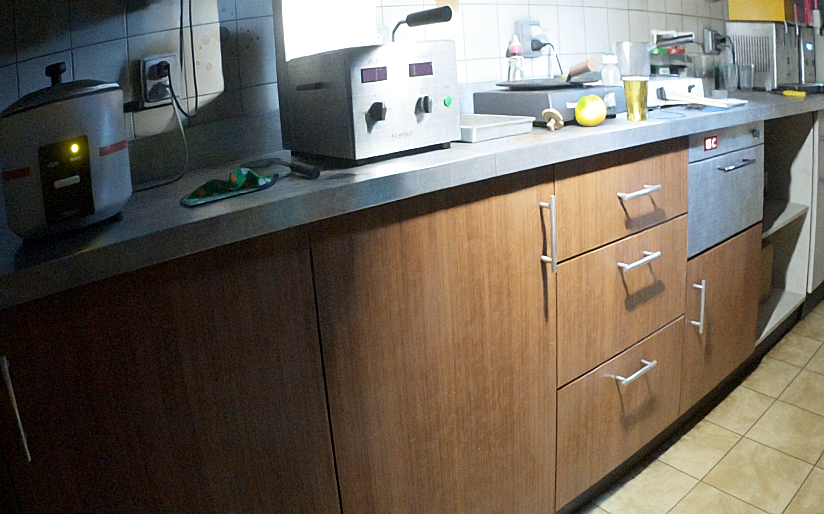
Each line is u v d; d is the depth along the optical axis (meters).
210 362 0.983
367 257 1.133
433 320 1.240
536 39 2.063
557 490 1.559
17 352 0.784
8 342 0.773
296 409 1.089
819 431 1.830
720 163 1.841
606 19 2.324
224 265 0.977
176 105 1.455
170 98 1.413
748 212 2.014
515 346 1.385
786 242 2.652
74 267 0.803
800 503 1.536
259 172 1.299
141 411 0.920
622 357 1.640
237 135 1.558
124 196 0.976
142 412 0.921
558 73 2.203
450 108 1.304
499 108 1.671
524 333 1.396
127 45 1.354
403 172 1.117
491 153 1.229
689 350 1.868
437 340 1.253
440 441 1.296
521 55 2.047
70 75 1.278
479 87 1.993
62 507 0.847
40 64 1.227
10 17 1.157
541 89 1.621
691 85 1.984
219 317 0.983
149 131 1.423
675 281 1.754
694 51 2.736
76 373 0.847
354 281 1.124
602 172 1.482
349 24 1.485
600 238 1.510
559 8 2.165
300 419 1.096
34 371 0.804
